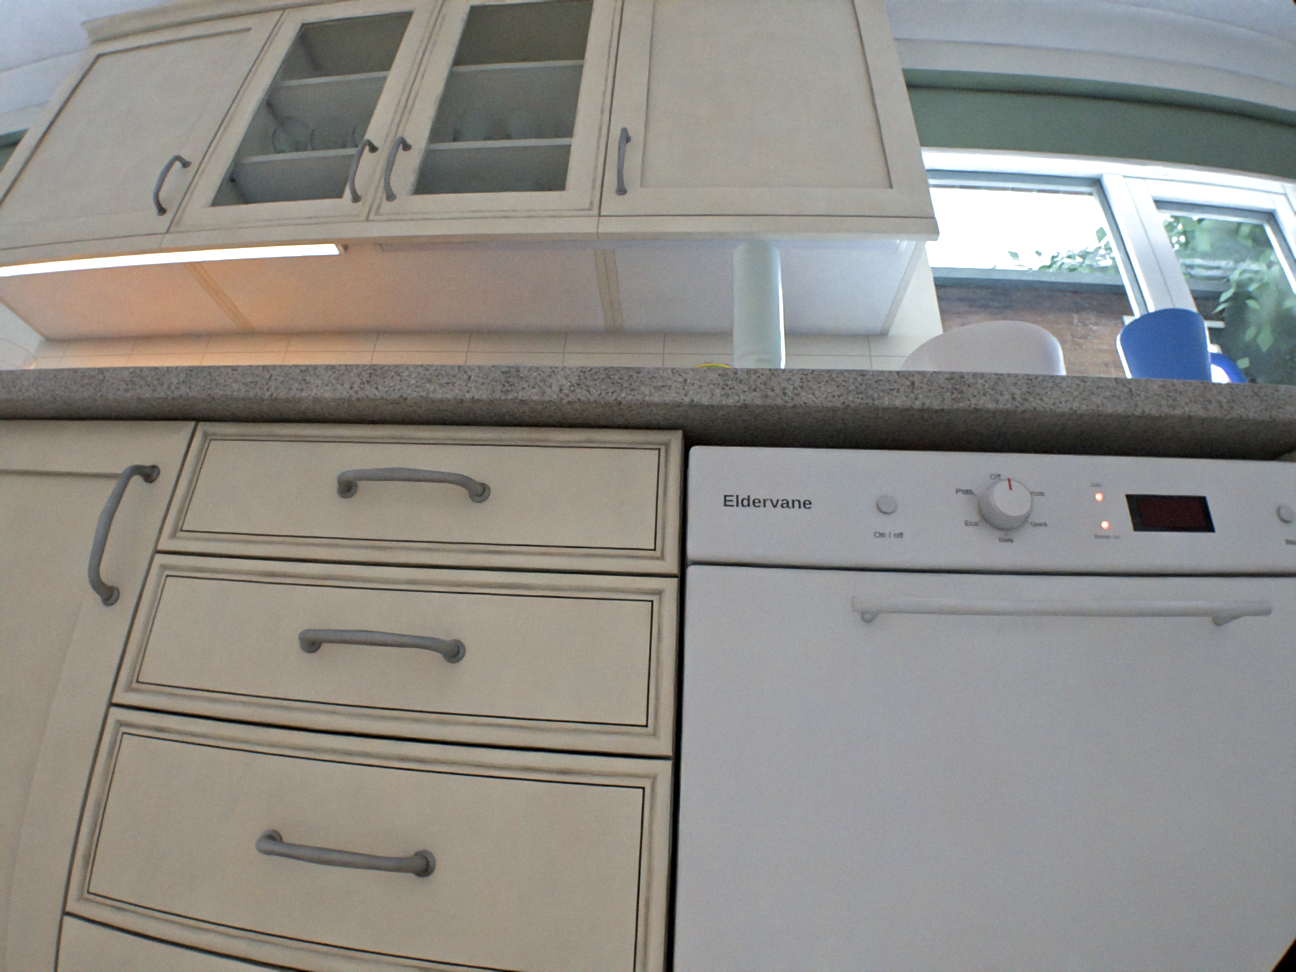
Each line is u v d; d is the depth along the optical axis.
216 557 0.641
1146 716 0.502
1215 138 1.540
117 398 0.670
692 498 0.605
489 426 0.666
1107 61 1.702
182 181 1.256
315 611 0.599
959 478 0.593
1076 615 0.503
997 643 0.537
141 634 0.601
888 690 0.529
